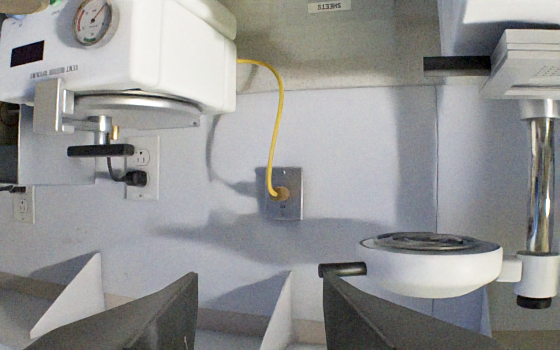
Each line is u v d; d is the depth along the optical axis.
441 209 0.592
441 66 0.338
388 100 0.617
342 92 0.639
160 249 0.741
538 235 0.416
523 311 0.550
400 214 0.611
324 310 0.141
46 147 0.584
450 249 0.420
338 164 0.641
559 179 0.536
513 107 0.558
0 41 0.431
